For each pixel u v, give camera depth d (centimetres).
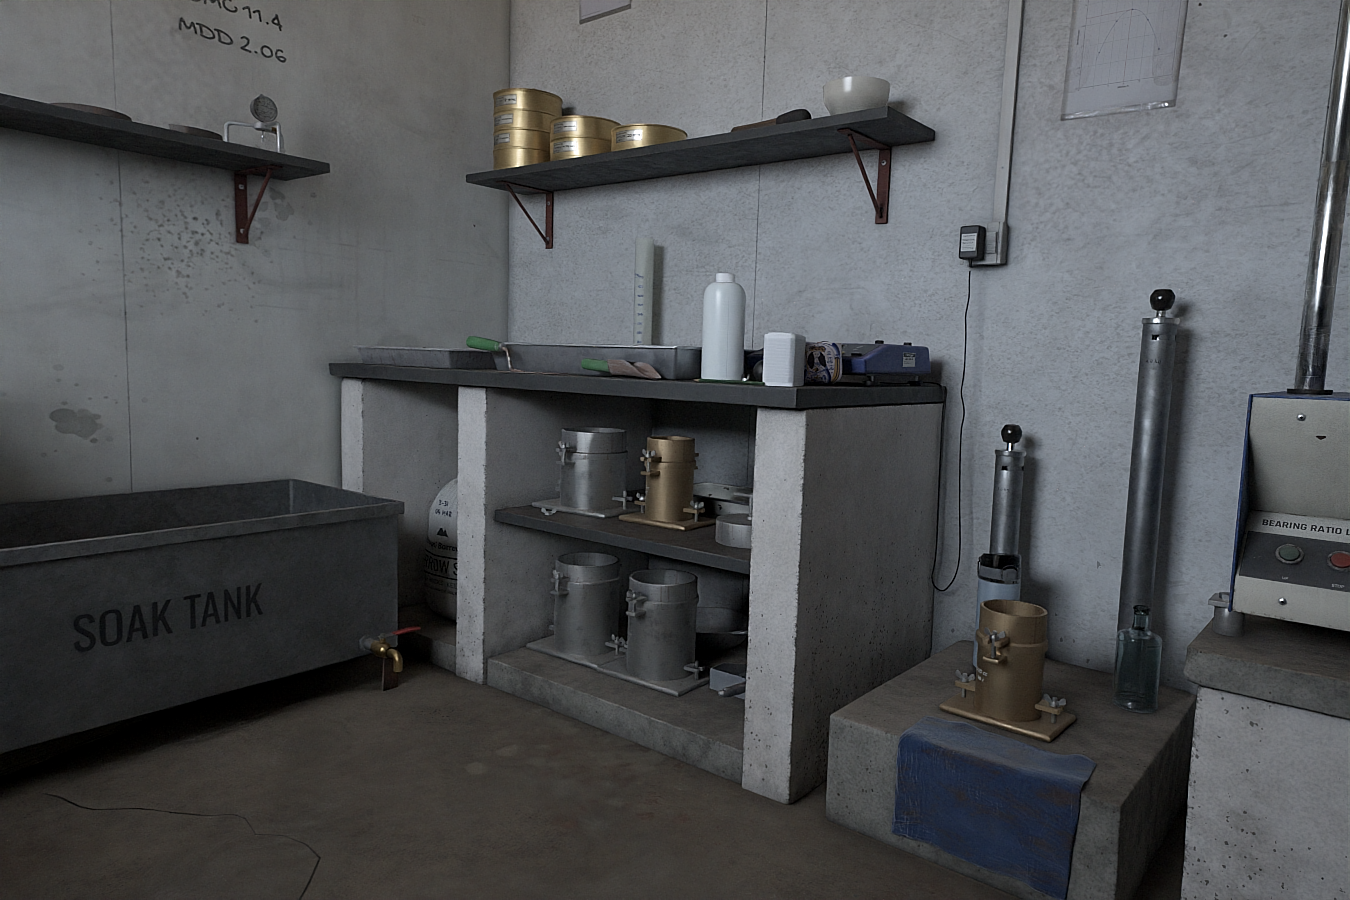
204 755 182.2
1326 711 115.6
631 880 142.8
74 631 165.8
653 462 204.7
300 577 198.2
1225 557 175.3
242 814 159.9
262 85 233.7
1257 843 122.5
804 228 228.8
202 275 226.2
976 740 151.6
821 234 225.9
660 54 254.7
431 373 222.3
